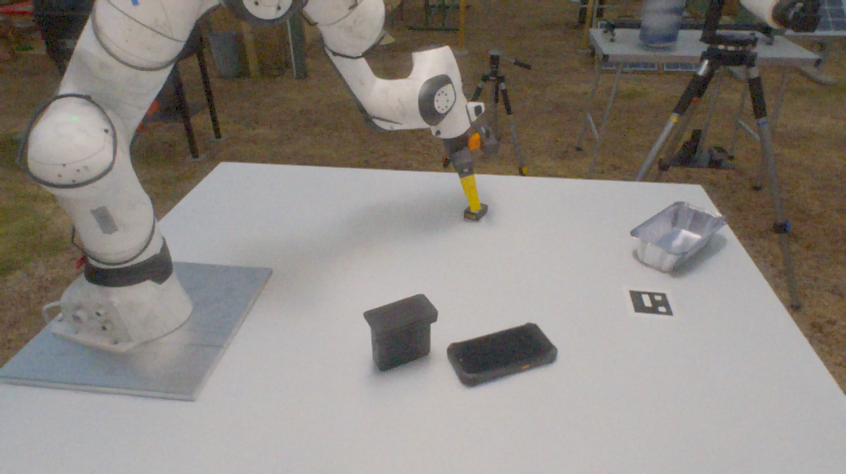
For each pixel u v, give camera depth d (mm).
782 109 4100
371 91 1042
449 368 861
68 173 673
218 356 871
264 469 711
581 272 1077
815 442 742
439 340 915
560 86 4631
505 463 717
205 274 1054
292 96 4444
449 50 1053
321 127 3845
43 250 2525
